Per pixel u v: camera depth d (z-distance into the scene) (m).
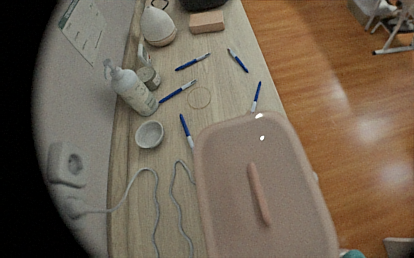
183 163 0.503
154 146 0.515
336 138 1.401
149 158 0.520
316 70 1.741
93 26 0.496
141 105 0.540
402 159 1.286
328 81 1.671
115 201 0.419
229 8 0.865
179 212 0.441
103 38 0.545
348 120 1.470
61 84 0.352
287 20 2.135
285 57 1.842
